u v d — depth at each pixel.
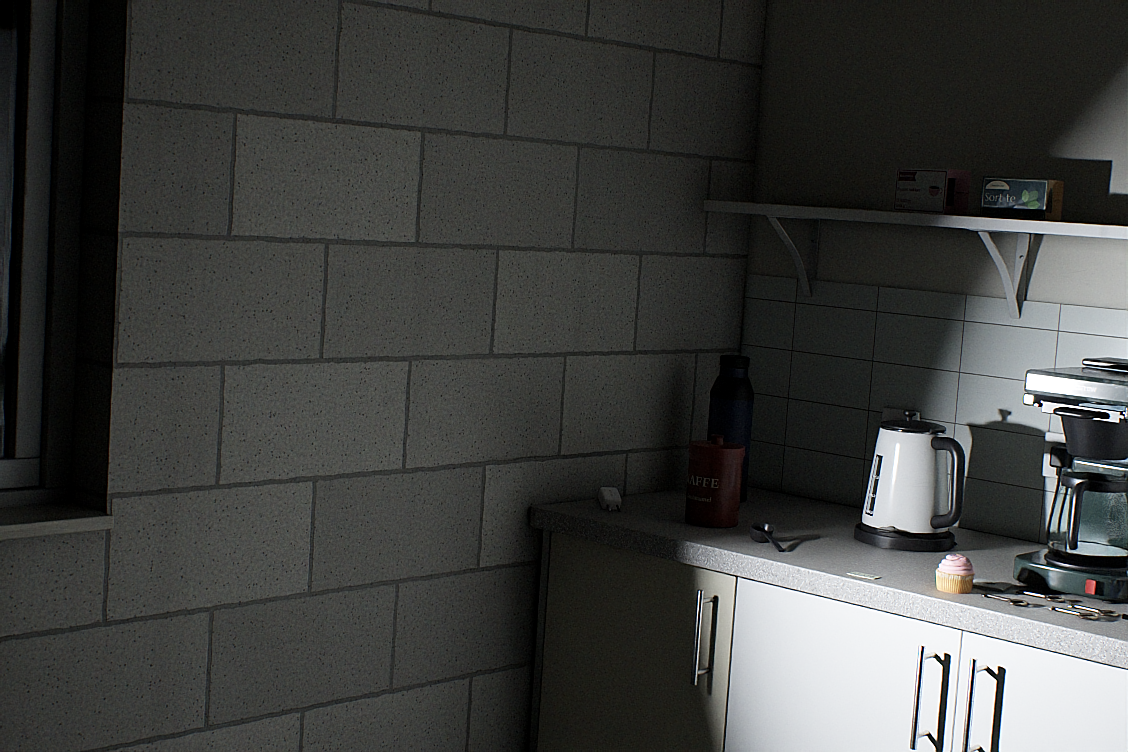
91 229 2.786
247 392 2.948
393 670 3.257
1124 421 2.914
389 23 3.076
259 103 2.899
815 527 3.424
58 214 2.772
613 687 3.375
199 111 2.817
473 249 3.280
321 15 2.969
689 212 3.714
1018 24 3.421
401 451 3.209
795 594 3.086
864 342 3.668
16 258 2.760
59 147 2.760
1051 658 2.763
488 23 3.243
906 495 3.246
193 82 2.803
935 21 3.543
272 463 3.002
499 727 3.477
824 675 3.050
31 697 2.720
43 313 2.786
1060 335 3.374
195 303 2.854
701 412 3.819
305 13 2.944
